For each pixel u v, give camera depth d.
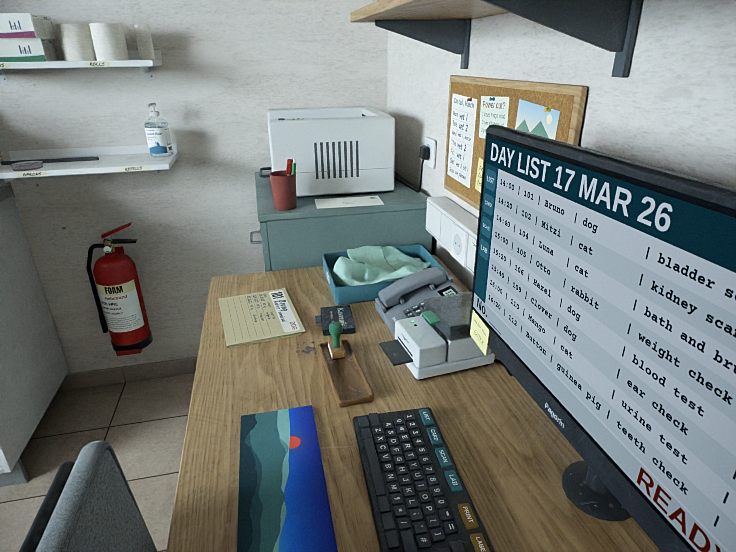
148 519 1.505
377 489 0.665
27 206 1.783
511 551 0.601
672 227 0.397
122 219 1.875
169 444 1.796
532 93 0.898
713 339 0.370
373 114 1.561
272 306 1.184
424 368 0.907
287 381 0.922
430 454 0.727
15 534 1.463
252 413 0.840
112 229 1.882
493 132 0.679
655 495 0.446
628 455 0.476
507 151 0.645
